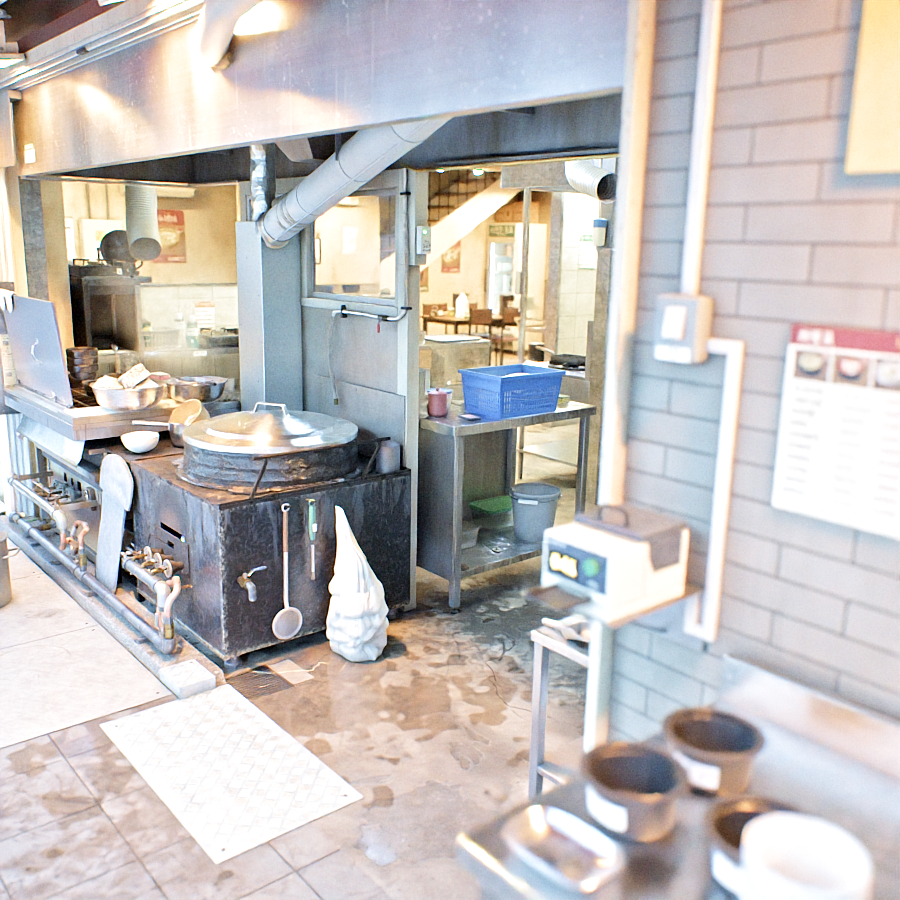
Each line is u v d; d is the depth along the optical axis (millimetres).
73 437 4015
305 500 3473
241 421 3656
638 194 1581
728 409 1493
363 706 3168
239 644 3400
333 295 4173
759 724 1464
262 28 2590
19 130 4478
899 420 1292
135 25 3075
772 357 1435
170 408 4282
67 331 5365
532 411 4046
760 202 1417
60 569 4282
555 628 2508
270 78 2591
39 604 3971
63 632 3696
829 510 1391
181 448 4122
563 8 1734
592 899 1064
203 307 6273
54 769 2756
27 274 5164
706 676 1614
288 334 4309
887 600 1342
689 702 1651
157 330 5687
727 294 1483
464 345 7056
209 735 2954
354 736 2975
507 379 3872
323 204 3539
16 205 4849
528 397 4004
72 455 4114
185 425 4087
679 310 1505
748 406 1479
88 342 5358
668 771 1235
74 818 2527
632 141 1545
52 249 5226
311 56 2416
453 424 3790
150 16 2975
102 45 3422
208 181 5049
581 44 1712
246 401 4439
